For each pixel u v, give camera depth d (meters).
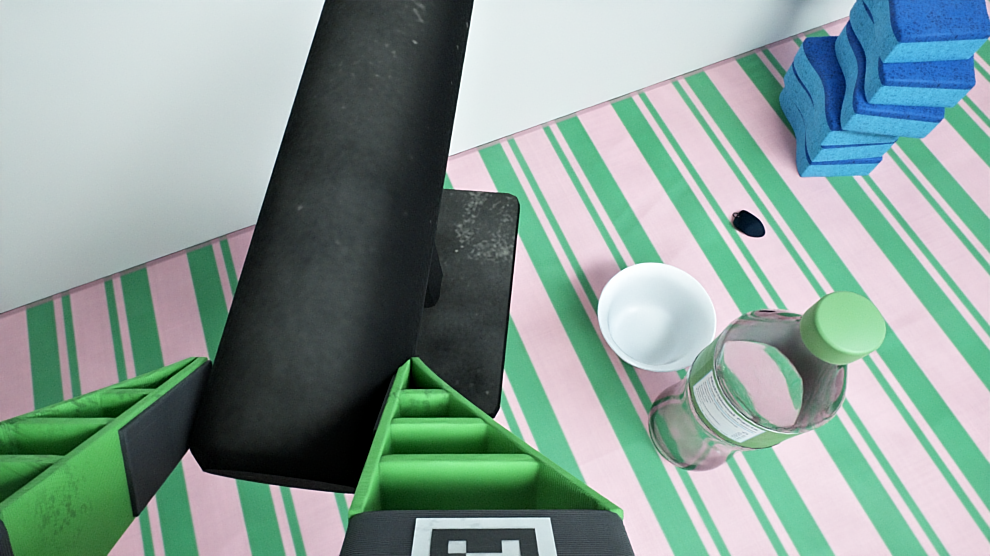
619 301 0.484
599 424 0.474
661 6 0.514
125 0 0.339
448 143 0.170
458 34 0.178
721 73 0.614
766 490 0.450
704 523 0.442
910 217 0.539
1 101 0.362
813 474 0.453
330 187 0.139
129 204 0.476
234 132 0.453
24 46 0.340
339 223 0.136
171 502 0.460
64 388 0.500
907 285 0.513
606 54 0.541
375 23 0.160
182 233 0.530
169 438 0.122
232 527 0.452
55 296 0.535
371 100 0.150
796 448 0.462
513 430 0.474
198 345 0.512
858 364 0.487
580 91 0.573
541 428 0.474
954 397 0.473
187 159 0.458
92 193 0.451
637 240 0.539
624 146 0.581
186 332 0.517
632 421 0.474
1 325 0.525
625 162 0.573
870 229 0.536
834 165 0.541
